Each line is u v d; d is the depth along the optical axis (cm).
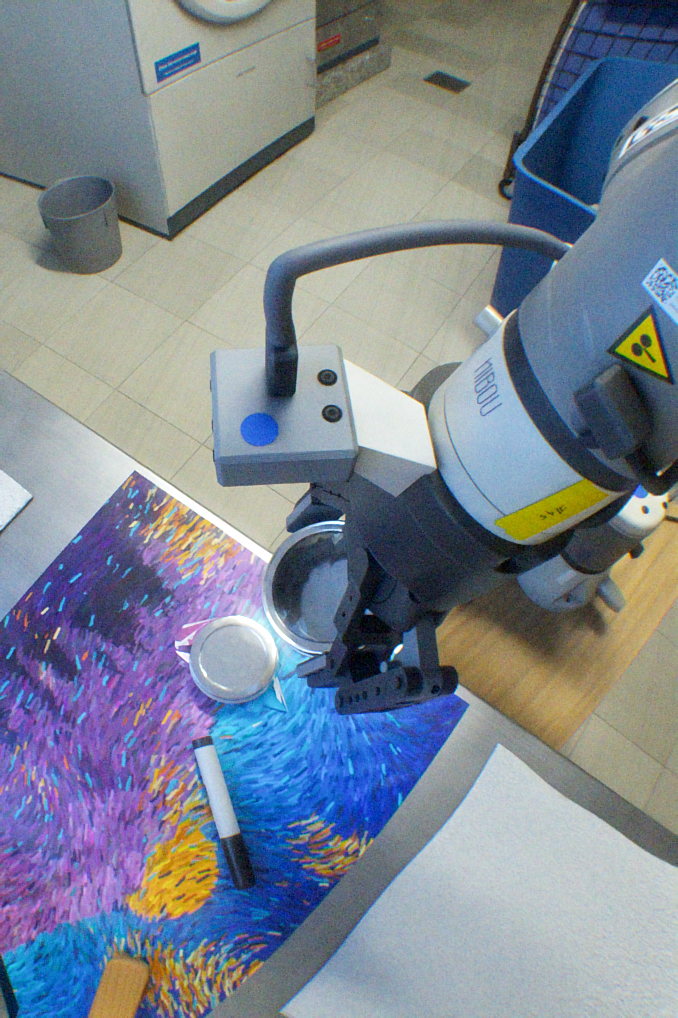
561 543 18.9
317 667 29.8
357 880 45.8
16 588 58.6
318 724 51.5
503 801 46.5
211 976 43.1
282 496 159.3
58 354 183.3
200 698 53.2
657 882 40.8
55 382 179.2
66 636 56.3
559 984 38.7
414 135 220.3
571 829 44.2
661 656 131.7
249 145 193.6
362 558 24.8
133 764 51.3
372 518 21.1
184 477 163.4
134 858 48.1
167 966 43.7
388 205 200.4
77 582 58.3
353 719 51.4
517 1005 38.5
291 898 45.6
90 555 59.2
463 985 39.8
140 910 46.1
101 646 55.6
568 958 39.4
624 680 131.1
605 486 14.6
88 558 59.1
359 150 215.7
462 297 181.1
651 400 11.5
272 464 16.1
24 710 53.9
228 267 191.8
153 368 178.0
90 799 50.3
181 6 125.9
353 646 26.8
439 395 18.8
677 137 9.6
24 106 176.0
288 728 51.6
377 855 46.5
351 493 22.3
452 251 189.6
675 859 41.7
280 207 202.6
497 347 15.7
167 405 172.6
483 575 19.3
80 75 148.6
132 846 48.5
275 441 16.0
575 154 151.2
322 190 205.4
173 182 177.5
